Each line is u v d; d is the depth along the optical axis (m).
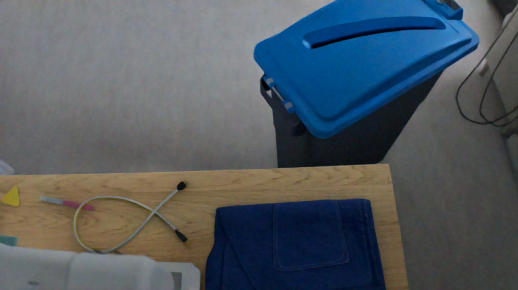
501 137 1.604
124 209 0.692
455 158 1.558
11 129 1.637
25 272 0.361
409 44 0.806
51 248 0.654
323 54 0.814
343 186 0.713
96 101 1.701
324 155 1.004
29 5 2.041
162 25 1.916
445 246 1.385
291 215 0.658
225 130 1.625
